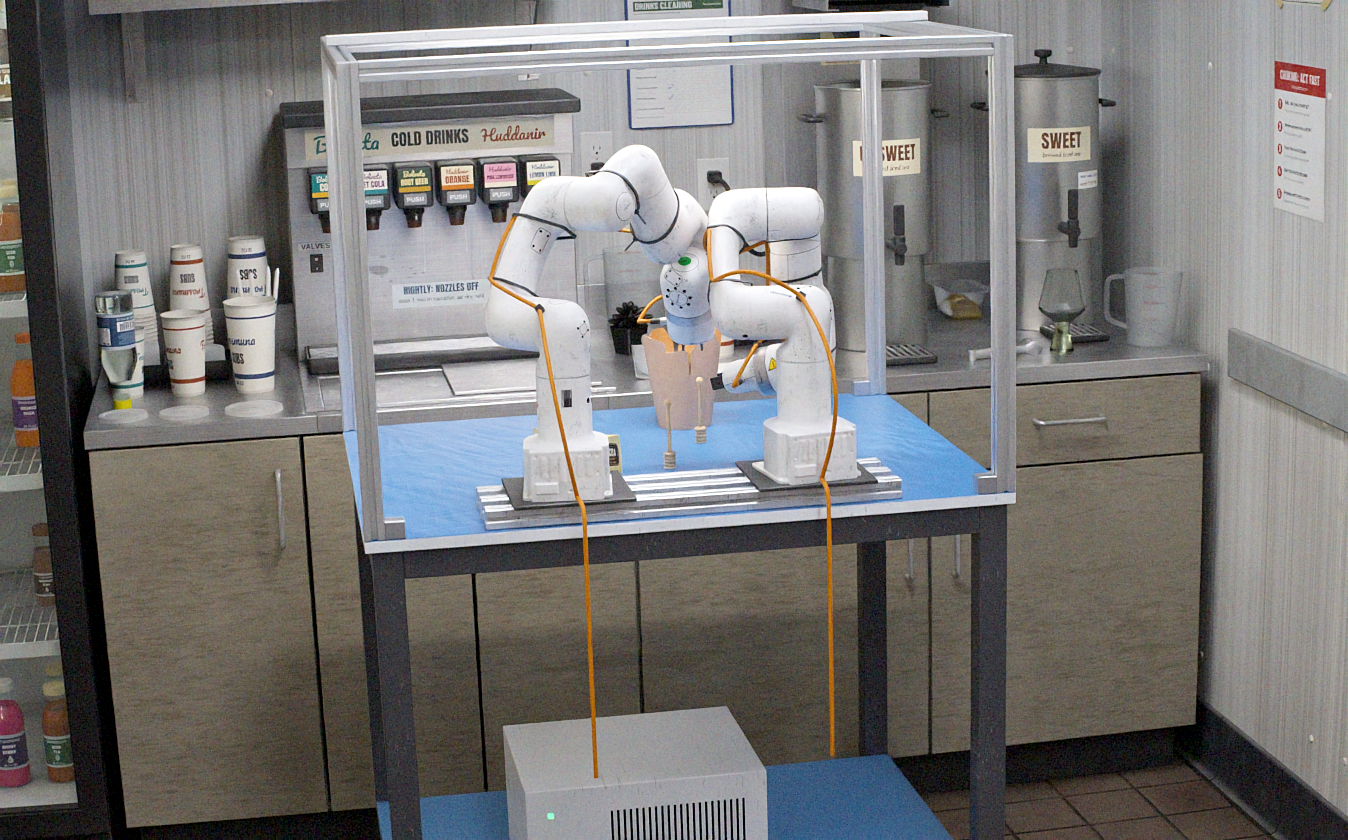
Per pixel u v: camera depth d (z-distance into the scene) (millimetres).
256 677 4340
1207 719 4761
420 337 4767
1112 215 5136
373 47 3893
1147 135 4892
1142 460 4585
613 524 3379
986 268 5156
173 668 4306
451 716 4429
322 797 4416
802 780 4200
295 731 4377
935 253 5145
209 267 4852
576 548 3386
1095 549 4607
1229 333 4506
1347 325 4027
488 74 3206
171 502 4239
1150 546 4628
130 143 4765
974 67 5070
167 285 4843
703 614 4480
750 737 4553
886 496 3458
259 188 4836
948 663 4599
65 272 4328
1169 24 4717
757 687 4533
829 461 3428
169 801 4360
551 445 3386
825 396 3454
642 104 4942
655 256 3545
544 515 3374
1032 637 4622
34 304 4099
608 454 3382
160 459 4218
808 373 3432
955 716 4627
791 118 4814
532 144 4689
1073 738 4766
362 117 4520
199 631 4301
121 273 4693
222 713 4343
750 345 4787
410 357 4611
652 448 3834
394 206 4699
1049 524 4576
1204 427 4710
